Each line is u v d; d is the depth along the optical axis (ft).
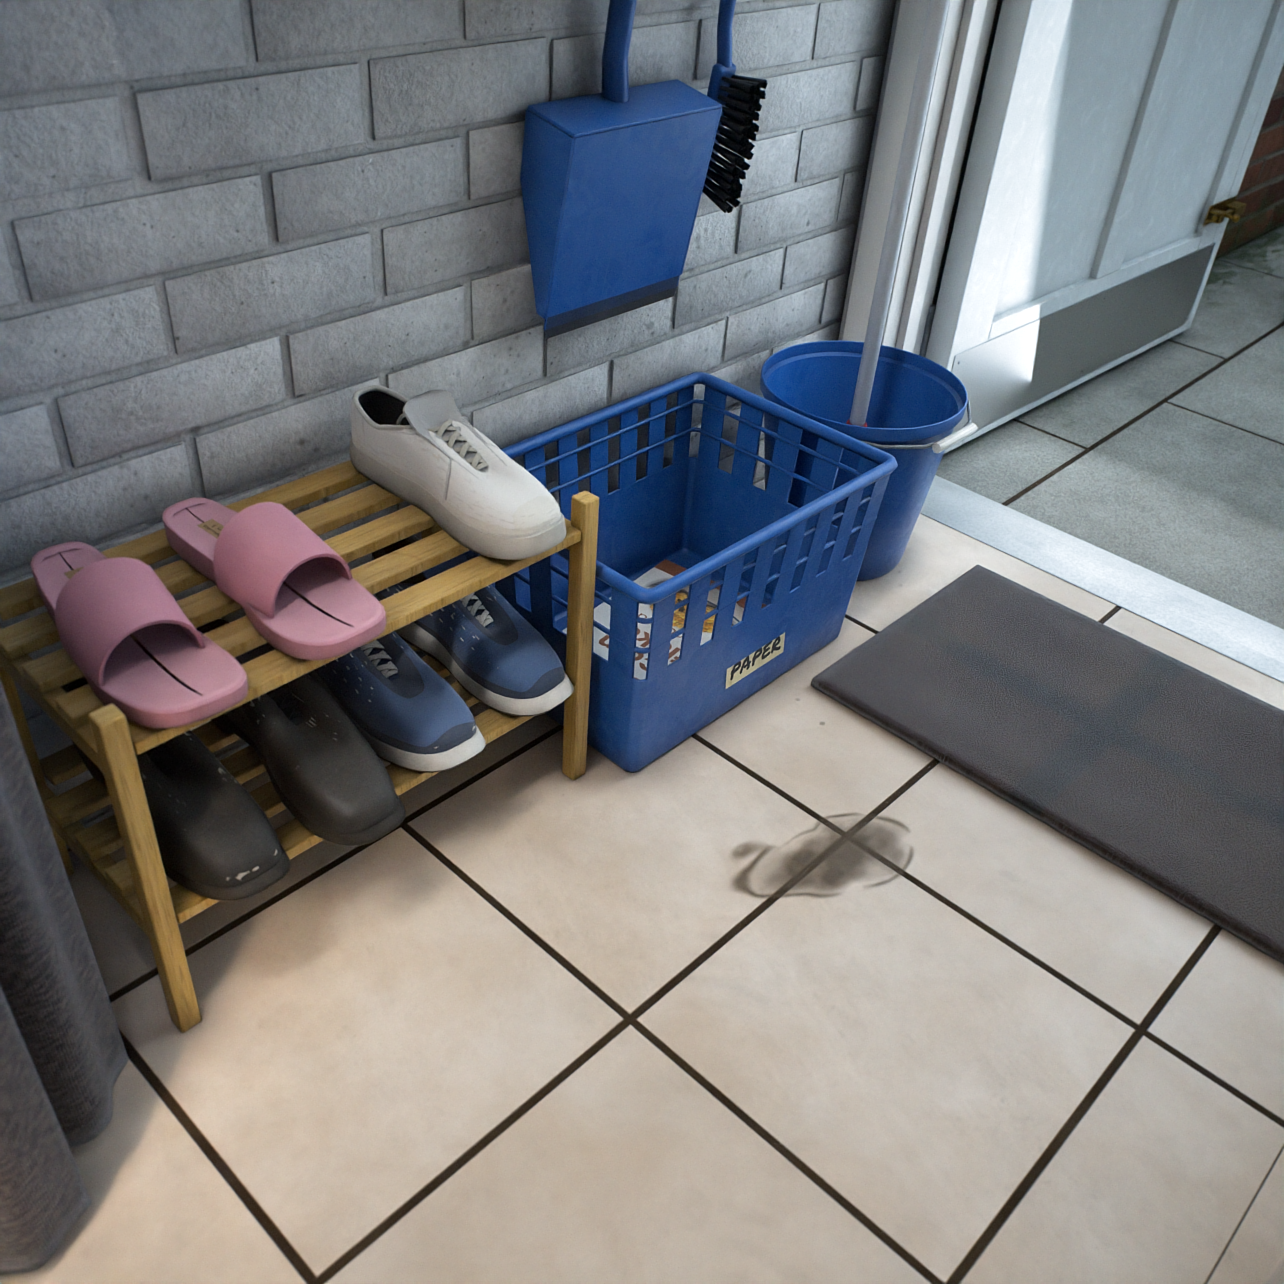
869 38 5.206
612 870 4.128
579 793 4.417
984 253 5.927
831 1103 3.468
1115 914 4.107
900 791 4.533
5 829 2.567
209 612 3.361
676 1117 3.403
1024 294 6.527
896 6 5.213
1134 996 3.837
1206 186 7.564
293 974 3.709
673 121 4.196
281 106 3.401
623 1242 3.111
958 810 4.468
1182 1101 3.543
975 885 4.174
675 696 4.416
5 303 3.109
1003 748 4.697
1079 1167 3.356
